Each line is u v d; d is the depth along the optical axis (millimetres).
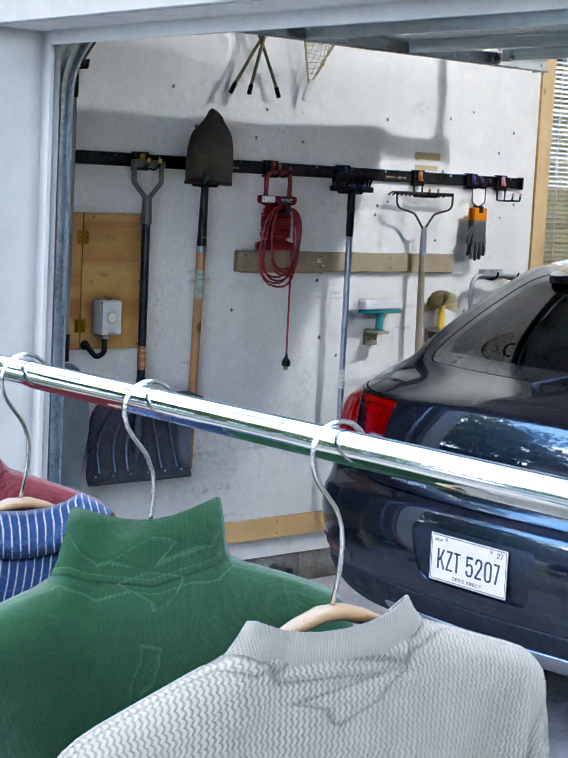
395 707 1133
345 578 5256
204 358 6244
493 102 7144
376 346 6852
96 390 1305
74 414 5768
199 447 6282
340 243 6641
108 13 4403
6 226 5021
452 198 6940
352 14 3922
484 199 7079
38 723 1239
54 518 1436
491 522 4562
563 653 4447
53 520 1435
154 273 6036
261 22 4193
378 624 1123
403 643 1137
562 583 4361
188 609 1293
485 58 6412
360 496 5034
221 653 1324
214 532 1313
